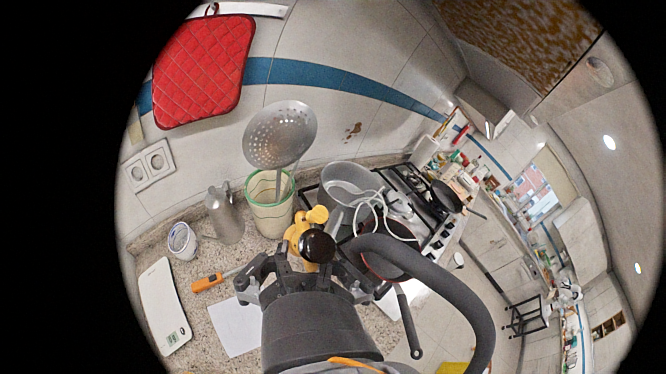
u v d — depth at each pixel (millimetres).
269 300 77
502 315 1811
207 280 153
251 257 273
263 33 88
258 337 174
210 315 122
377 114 528
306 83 254
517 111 503
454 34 268
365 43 246
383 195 669
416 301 440
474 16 134
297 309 61
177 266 104
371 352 57
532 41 92
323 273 129
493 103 625
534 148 1592
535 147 1576
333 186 491
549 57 92
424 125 864
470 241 2184
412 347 238
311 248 127
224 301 169
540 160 1575
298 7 82
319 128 400
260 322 199
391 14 189
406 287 451
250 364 118
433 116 838
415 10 193
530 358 1065
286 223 330
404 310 301
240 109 177
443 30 291
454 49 402
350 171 502
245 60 98
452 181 1234
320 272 128
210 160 181
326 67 251
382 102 489
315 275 129
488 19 118
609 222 703
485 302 1824
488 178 2093
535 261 1561
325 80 282
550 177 1537
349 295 119
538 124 421
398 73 405
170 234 97
